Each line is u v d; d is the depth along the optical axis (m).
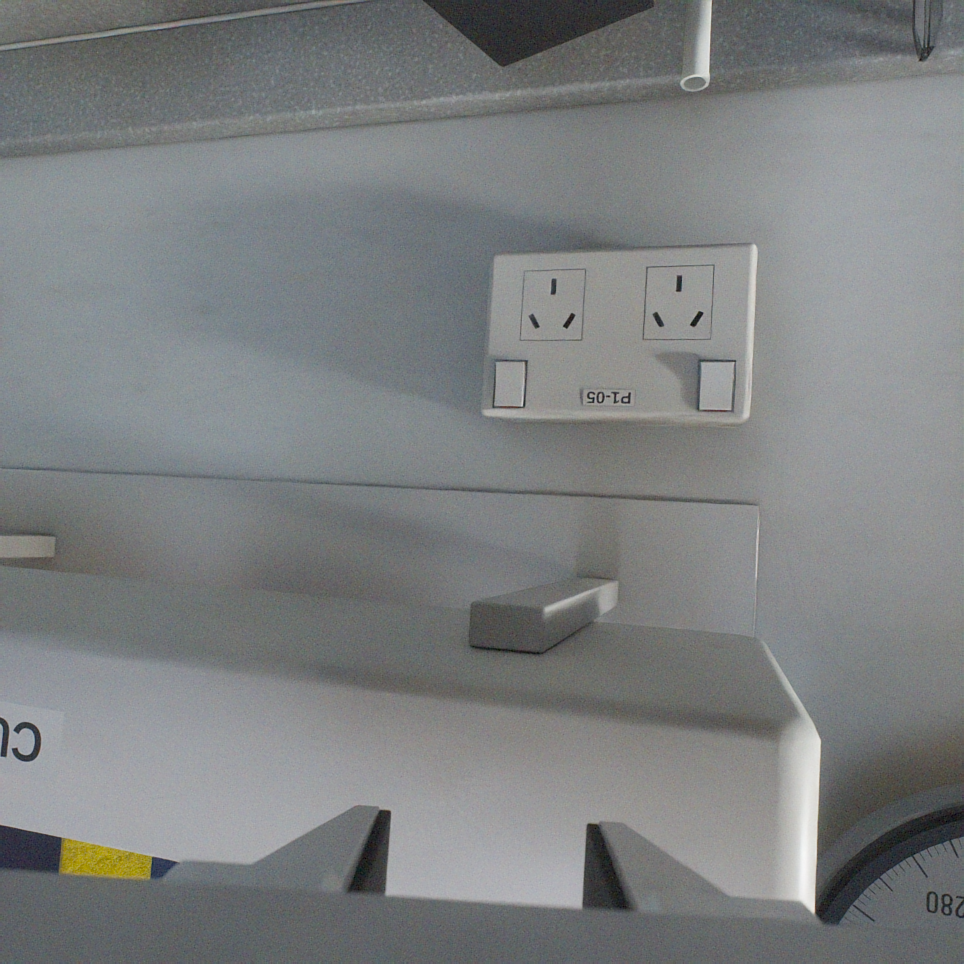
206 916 0.065
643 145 0.371
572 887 0.143
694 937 0.066
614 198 0.373
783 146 0.354
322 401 0.407
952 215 0.333
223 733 0.165
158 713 0.170
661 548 0.353
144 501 0.430
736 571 0.344
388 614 0.264
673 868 0.104
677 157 0.367
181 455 0.428
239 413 0.420
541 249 0.381
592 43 0.363
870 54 0.330
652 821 0.140
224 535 0.415
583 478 0.367
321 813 0.158
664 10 0.355
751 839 0.136
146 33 0.434
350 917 0.066
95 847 0.196
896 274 0.337
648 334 0.330
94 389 0.448
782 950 0.065
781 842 0.135
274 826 0.160
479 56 0.378
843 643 0.332
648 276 0.332
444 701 0.153
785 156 0.353
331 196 0.415
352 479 0.399
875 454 0.334
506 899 0.146
